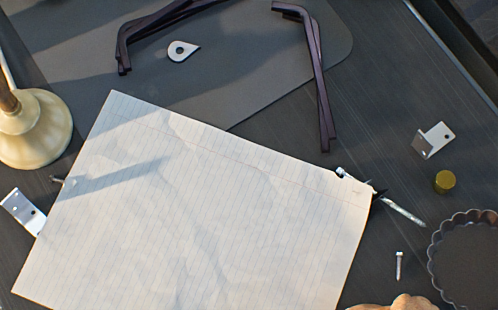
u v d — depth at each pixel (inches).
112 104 31.10
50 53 31.94
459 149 30.32
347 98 31.13
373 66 31.58
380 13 32.39
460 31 33.52
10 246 29.37
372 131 30.64
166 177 30.07
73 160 30.48
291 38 31.96
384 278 28.69
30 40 32.16
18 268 29.08
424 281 28.62
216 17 32.35
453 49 34.84
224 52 31.80
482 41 32.32
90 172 30.17
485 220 29.18
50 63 31.79
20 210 29.73
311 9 32.39
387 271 28.77
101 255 29.16
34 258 29.15
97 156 30.37
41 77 31.71
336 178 29.72
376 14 32.38
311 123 30.80
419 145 29.65
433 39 31.95
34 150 29.84
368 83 31.33
